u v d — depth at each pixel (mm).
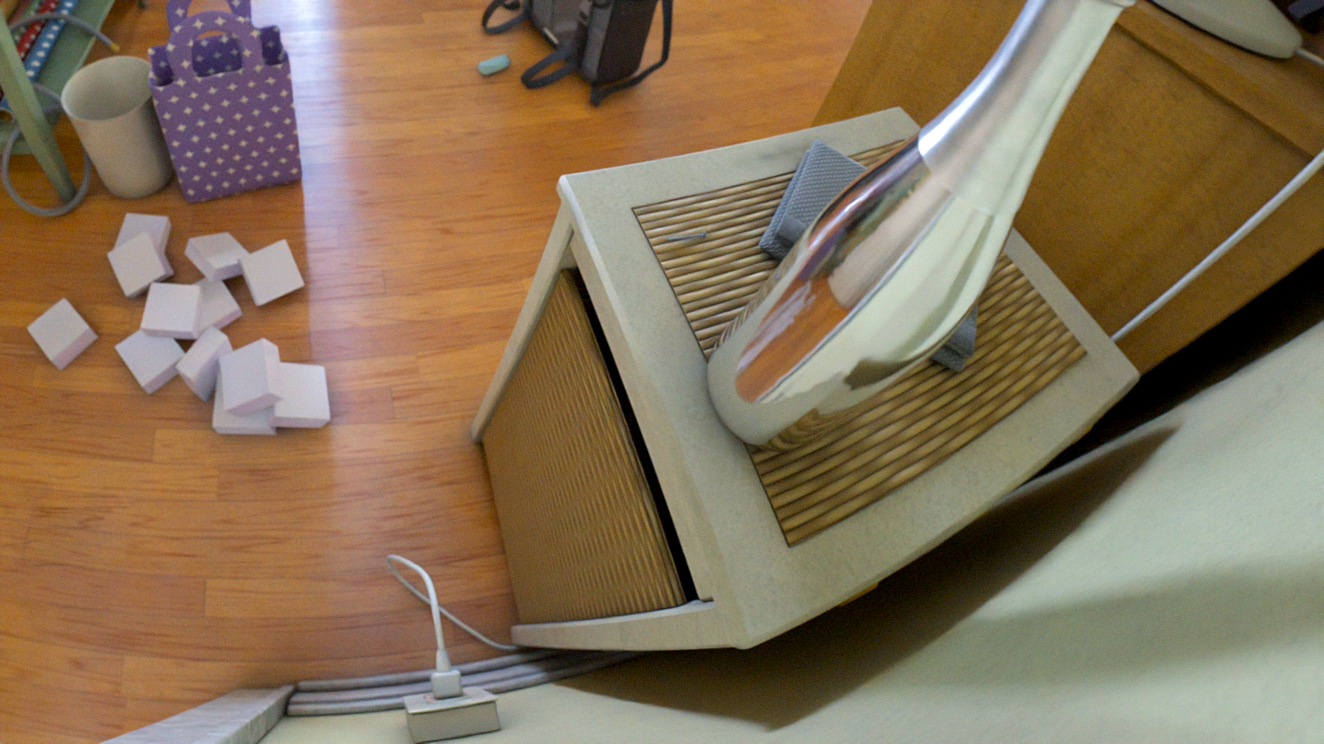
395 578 565
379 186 1186
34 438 709
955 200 141
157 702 411
